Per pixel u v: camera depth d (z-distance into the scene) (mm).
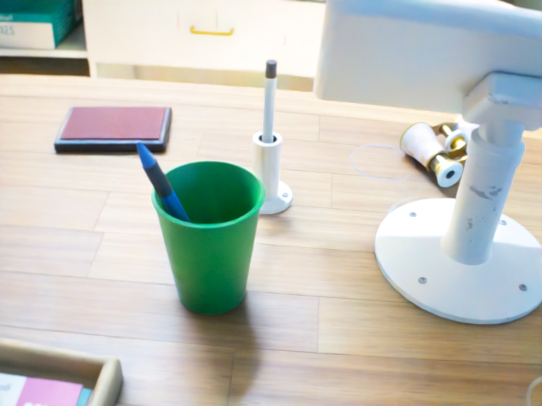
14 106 636
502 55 360
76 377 388
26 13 1646
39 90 666
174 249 408
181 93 688
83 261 475
